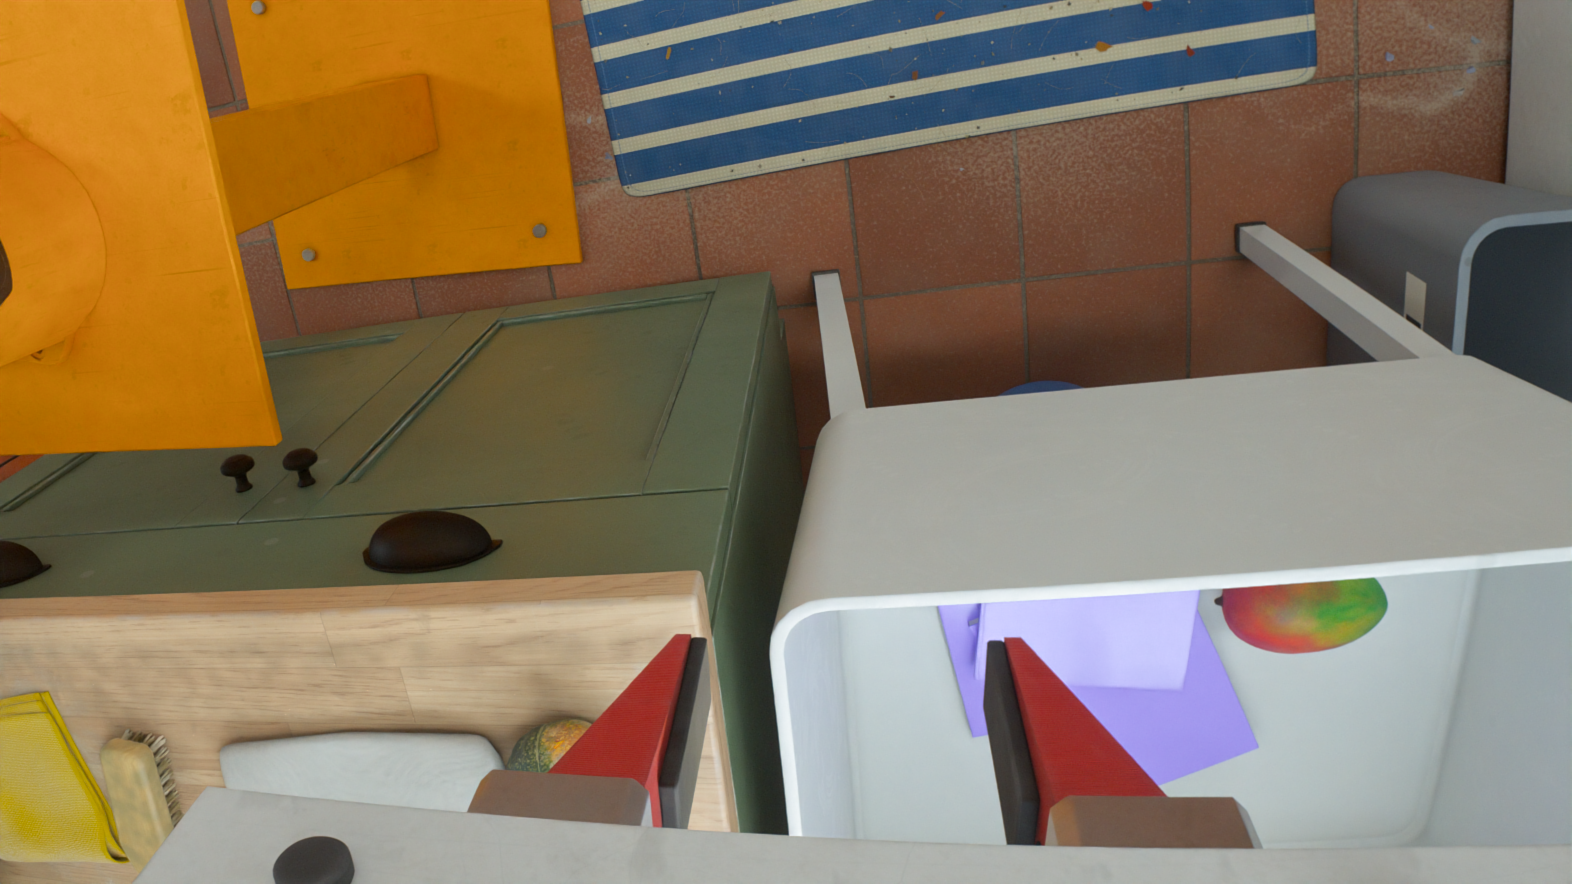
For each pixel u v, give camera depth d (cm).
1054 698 10.5
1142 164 117.6
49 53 68.2
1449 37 100.9
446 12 133.8
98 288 74.1
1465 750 74.6
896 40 120.2
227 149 91.8
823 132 127.0
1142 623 79.5
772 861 7.2
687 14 126.1
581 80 133.7
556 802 9.6
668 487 74.5
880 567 58.6
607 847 7.6
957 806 94.9
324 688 65.2
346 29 138.5
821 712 75.4
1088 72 115.0
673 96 130.6
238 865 8.0
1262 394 70.3
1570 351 89.0
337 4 137.4
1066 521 58.9
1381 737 79.8
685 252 138.8
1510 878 5.6
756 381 97.0
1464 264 81.1
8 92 70.4
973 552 57.9
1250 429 65.2
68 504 103.1
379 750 64.1
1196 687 81.5
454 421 101.0
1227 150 113.9
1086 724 10.0
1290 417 65.5
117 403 78.3
